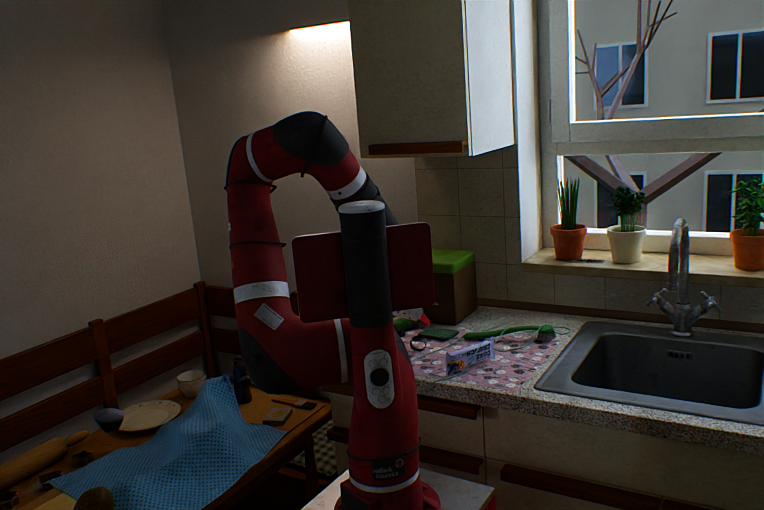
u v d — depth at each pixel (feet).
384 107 5.995
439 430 5.508
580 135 6.816
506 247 6.864
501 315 6.773
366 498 4.094
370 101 6.053
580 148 6.917
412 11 5.644
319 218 8.027
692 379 5.787
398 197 7.400
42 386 7.413
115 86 8.005
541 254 7.057
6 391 6.936
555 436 4.981
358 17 5.916
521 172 6.676
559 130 6.911
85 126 7.695
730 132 6.126
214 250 9.064
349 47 7.271
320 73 7.538
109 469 5.374
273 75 7.877
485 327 6.471
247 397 6.515
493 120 6.095
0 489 5.258
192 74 8.520
